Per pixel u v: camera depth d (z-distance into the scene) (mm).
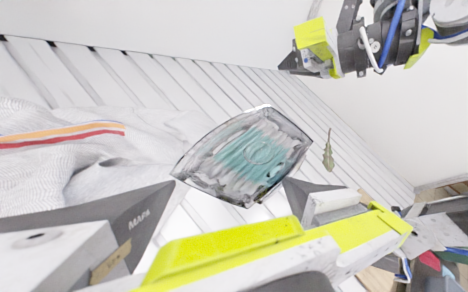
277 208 279
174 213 206
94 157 187
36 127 167
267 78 533
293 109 500
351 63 200
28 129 163
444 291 816
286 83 581
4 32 229
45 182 139
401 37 165
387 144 568
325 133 508
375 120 548
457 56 351
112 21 278
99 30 278
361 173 474
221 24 375
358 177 454
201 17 343
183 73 359
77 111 214
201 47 392
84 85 252
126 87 285
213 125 307
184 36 354
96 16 263
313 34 139
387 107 500
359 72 210
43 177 140
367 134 597
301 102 551
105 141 200
